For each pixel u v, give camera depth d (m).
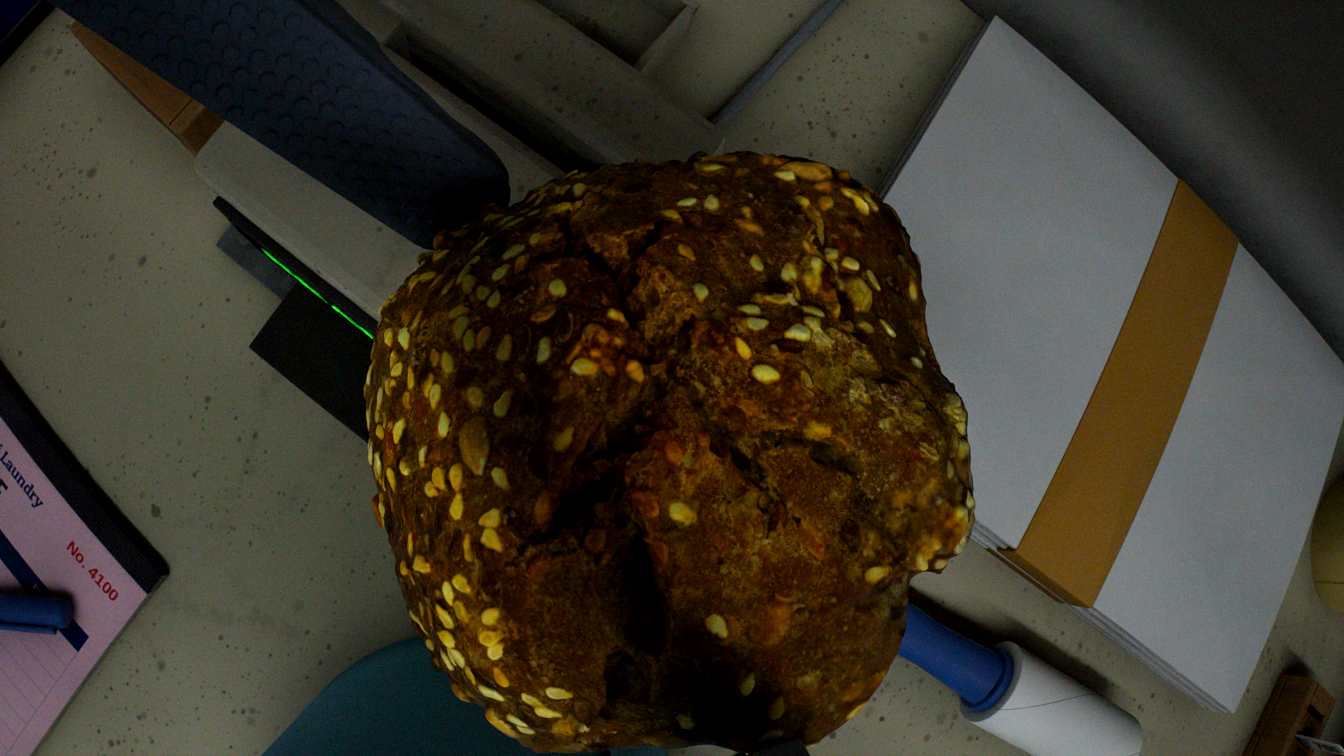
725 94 0.409
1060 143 0.412
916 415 0.124
